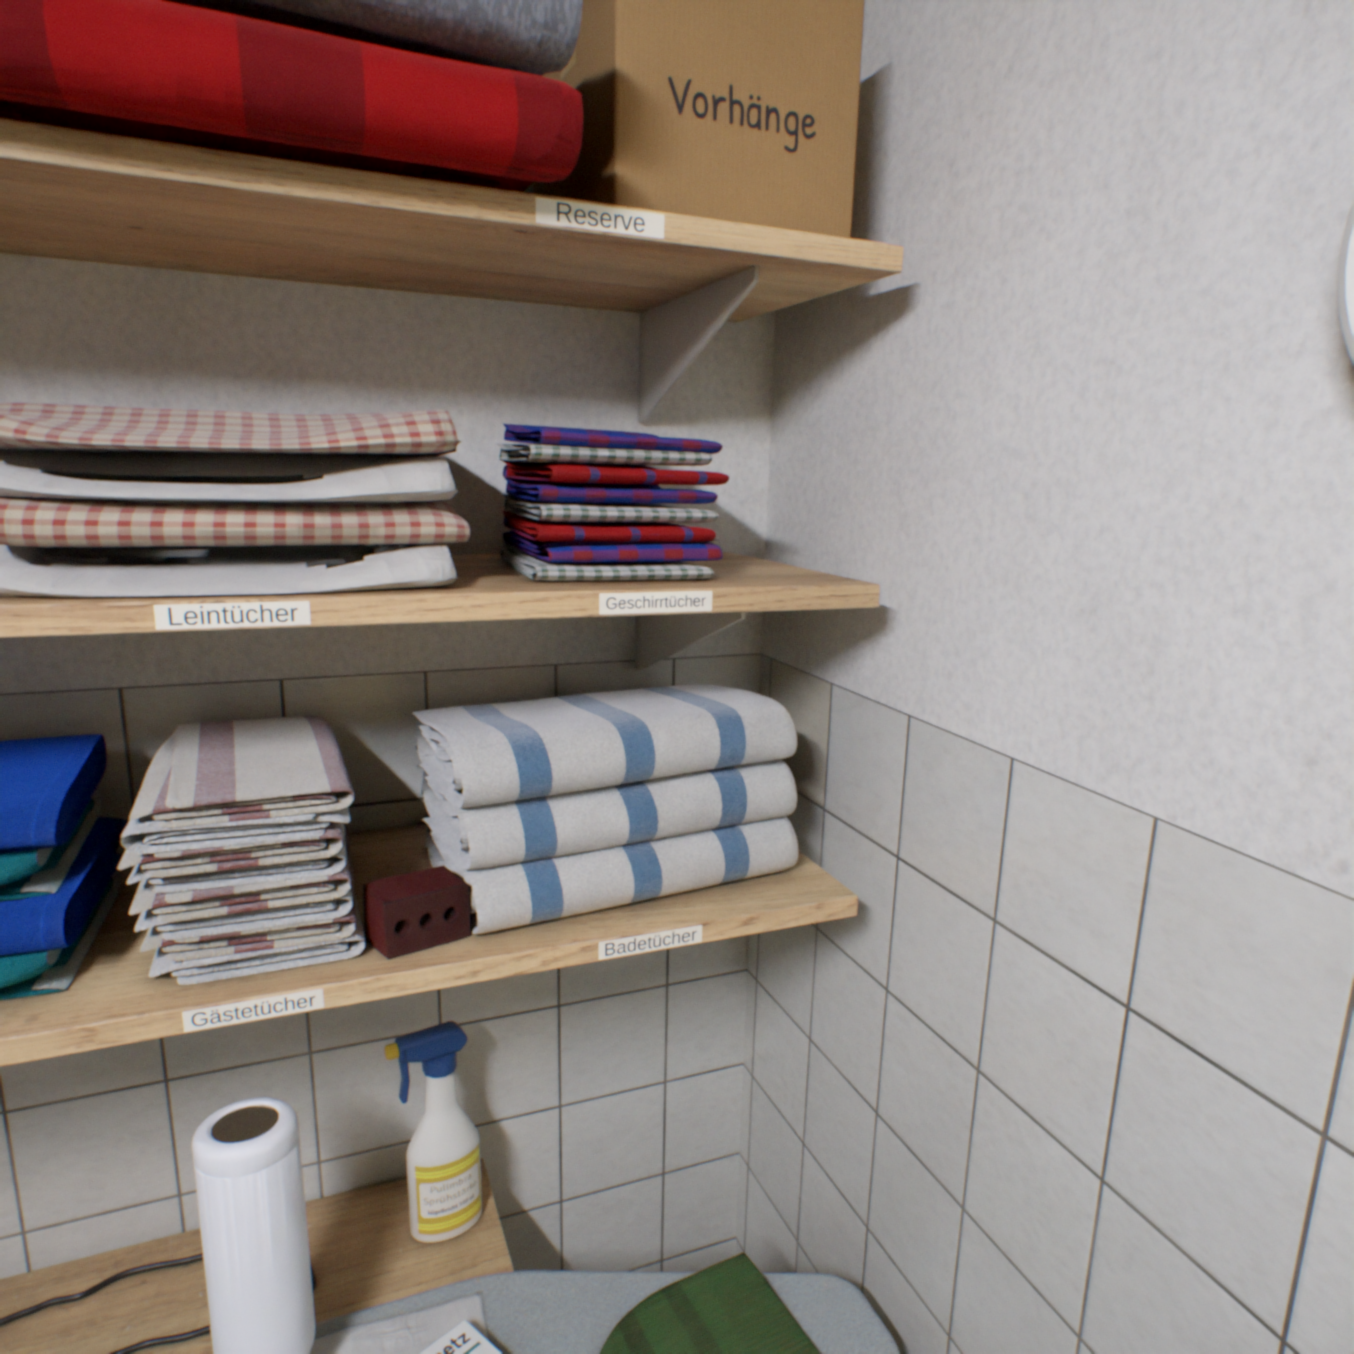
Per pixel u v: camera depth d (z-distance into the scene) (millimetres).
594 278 881
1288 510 567
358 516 721
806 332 1073
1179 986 662
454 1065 1068
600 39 752
